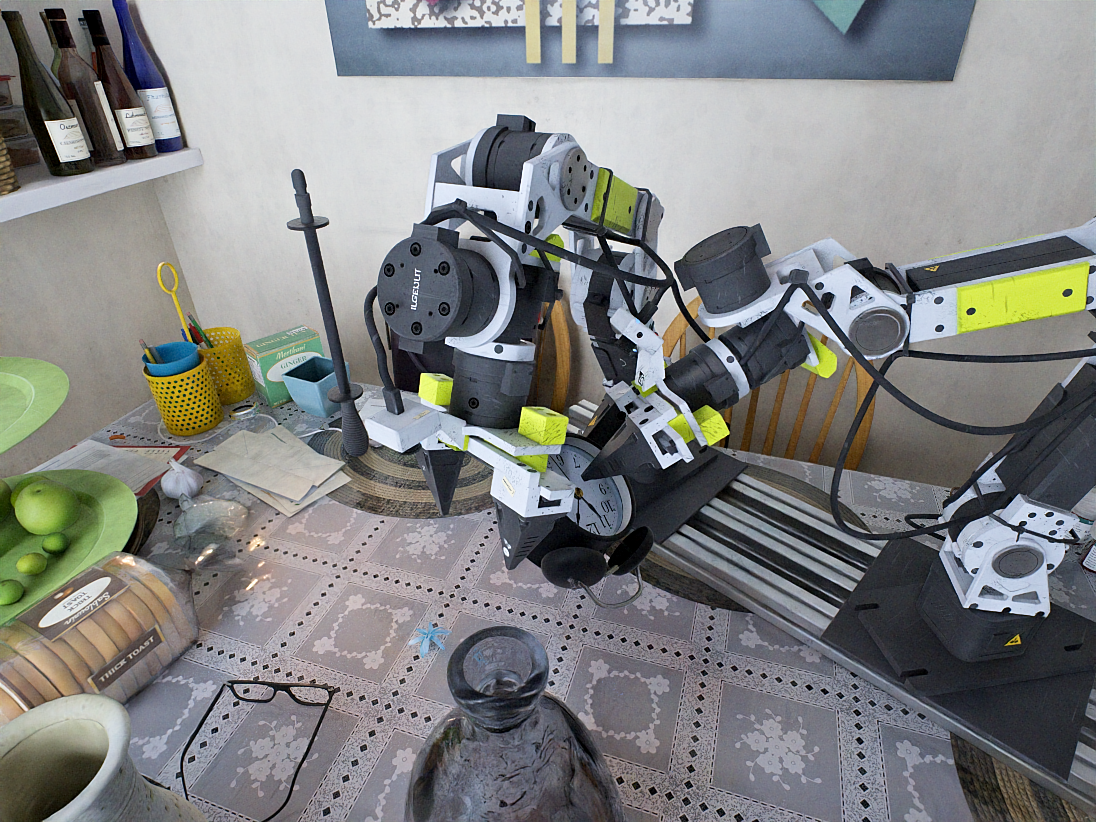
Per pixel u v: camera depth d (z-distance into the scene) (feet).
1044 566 1.907
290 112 4.872
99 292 5.208
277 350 3.825
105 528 2.797
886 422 4.897
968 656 2.114
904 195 4.055
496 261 1.319
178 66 4.919
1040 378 4.418
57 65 4.635
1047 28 3.444
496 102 4.428
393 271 1.239
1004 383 4.502
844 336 1.507
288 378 3.697
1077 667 2.106
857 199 4.140
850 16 3.562
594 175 1.575
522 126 1.431
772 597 2.443
